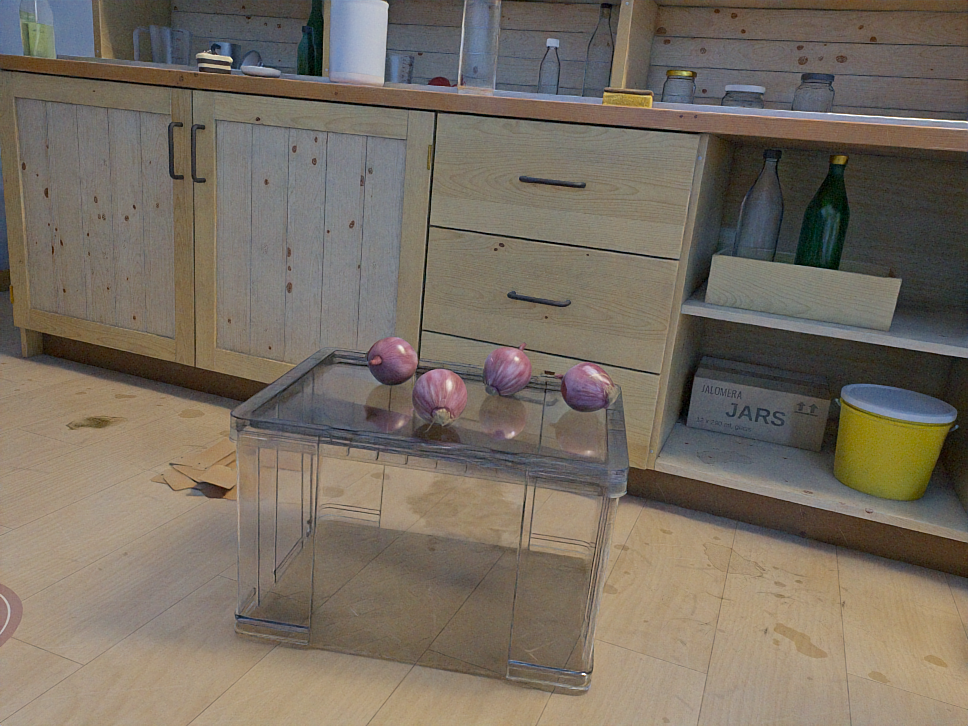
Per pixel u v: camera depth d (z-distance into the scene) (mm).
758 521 1639
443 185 1655
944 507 1554
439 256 1694
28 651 1066
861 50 1837
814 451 1792
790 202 1960
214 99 1815
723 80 1956
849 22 1834
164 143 1901
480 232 1670
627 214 1529
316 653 1112
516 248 1626
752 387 1805
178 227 1932
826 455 1776
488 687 1077
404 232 1712
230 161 1844
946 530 1465
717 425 1851
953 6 1714
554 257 1601
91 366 2234
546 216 1588
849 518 1571
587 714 1045
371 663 1102
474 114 1653
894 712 1115
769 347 2053
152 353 2052
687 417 1871
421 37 2214
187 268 1950
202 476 1538
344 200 1757
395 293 1761
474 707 1036
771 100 1927
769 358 2059
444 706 1033
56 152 2029
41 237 2113
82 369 2202
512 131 1576
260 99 1771
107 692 1004
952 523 1484
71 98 1964
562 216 1576
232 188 1859
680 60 1981
